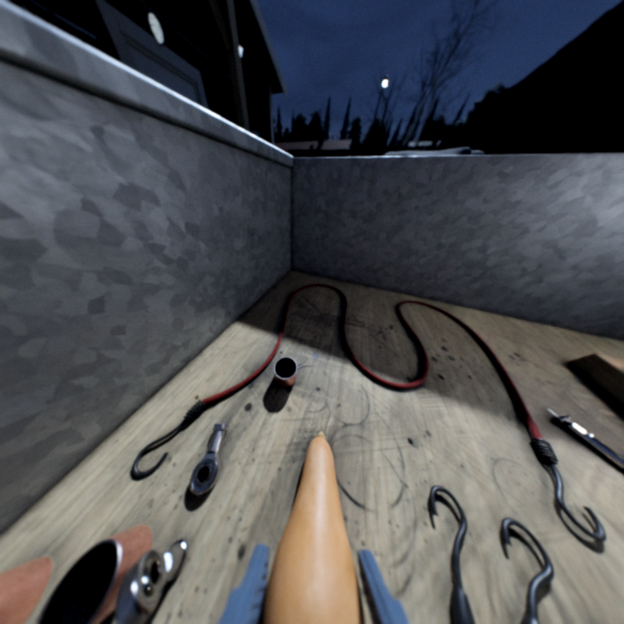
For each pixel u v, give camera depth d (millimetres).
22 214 96
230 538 126
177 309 207
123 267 146
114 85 109
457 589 109
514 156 249
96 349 144
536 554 126
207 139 182
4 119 84
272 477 154
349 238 428
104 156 118
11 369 107
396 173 313
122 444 168
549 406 221
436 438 185
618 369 237
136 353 176
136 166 135
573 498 152
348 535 129
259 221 319
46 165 98
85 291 128
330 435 183
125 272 148
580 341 334
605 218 254
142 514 133
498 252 329
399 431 189
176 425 183
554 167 242
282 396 215
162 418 188
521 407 213
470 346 307
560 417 205
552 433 195
